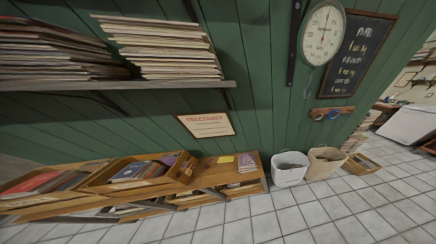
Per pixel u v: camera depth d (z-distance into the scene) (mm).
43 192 580
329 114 889
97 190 574
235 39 460
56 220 667
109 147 728
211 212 1121
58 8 325
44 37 267
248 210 1137
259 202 1210
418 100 2211
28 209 563
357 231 982
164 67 354
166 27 295
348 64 638
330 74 661
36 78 311
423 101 2153
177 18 386
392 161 1798
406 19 537
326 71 637
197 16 392
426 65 2008
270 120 855
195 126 737
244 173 854
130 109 578
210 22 409
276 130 961
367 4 465
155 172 779
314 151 1307
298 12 433
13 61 280
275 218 1073
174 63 345
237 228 1002
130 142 734
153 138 748
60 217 682
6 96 444
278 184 1272
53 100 483
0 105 459
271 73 598
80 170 825
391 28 542
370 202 1209
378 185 1399
